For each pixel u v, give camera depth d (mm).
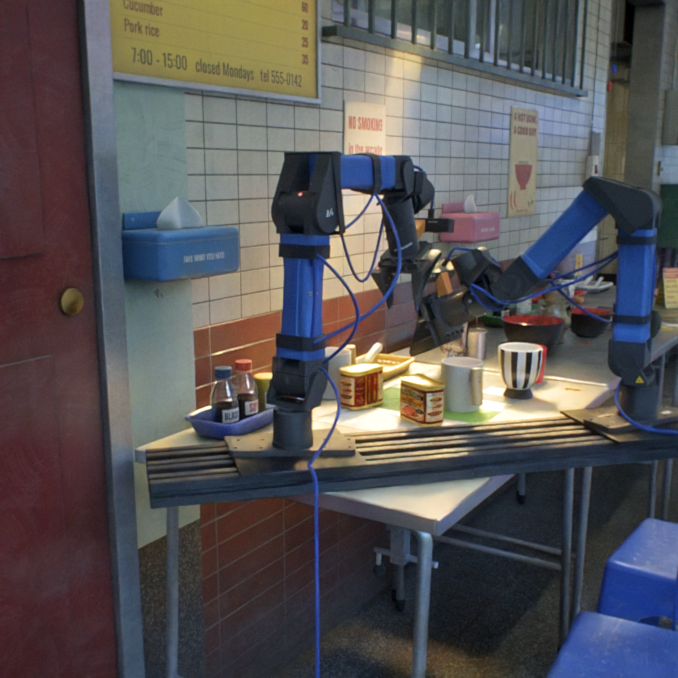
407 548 1316
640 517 3015
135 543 1536
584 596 2452
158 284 1581
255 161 1778
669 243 4886
